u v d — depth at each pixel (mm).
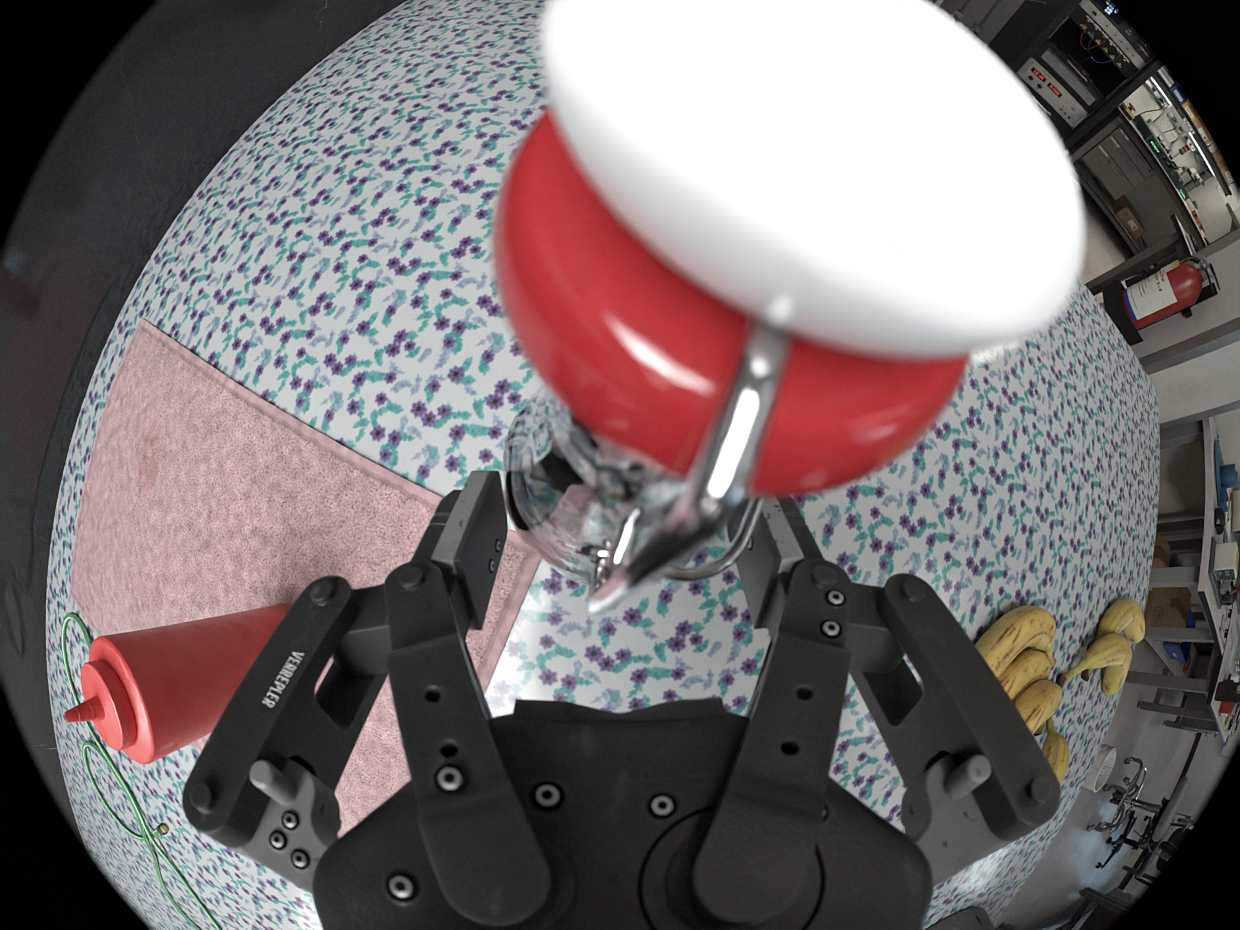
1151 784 1224
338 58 307
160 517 226
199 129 219
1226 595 371
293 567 239
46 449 175
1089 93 875
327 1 235
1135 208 1505
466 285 281
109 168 135
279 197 276
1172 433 667
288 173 280
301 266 270
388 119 297
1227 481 434
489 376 274
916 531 292
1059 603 303
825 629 71
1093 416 343
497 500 117
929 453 302
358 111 296
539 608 258
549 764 52
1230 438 471
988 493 305
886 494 292
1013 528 304
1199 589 428
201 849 177
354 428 260
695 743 56
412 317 274
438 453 264
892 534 289
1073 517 318
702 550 273
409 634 68
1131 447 353
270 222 272
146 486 226
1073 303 366
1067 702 291
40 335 133
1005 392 322
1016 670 253
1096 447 337
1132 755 1214
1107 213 1591
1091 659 270
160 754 82
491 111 306
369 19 312
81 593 194
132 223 204
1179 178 733
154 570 219
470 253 285
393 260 278
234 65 200
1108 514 328
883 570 285
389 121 297
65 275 142
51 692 152
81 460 216
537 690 251
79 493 211
